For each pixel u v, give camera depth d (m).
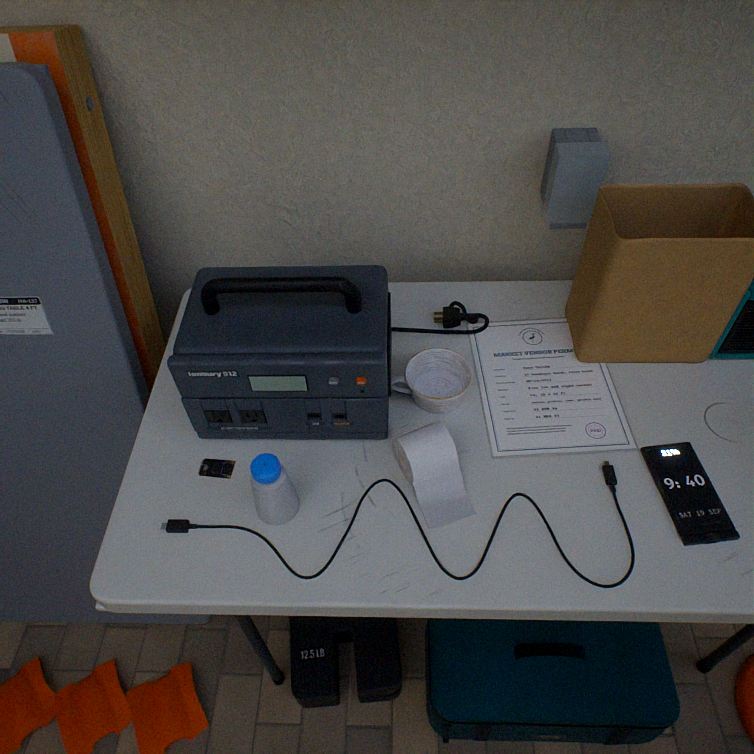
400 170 1.051
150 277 1.253
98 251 0.941
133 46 0.908
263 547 0.837
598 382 0.991
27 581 1.419
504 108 0.963
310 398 0.859
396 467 0.908
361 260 1.203
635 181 1.053
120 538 0.855
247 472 0.914
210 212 1.128
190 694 1.385
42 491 1.239
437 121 0.982
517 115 0.970
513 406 0.968
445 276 1.227
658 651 1.247
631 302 0.913
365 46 0.898
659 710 1.181
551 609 0.771
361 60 0.913
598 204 0.907
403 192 1.083
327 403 0.864
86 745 1.342
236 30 0.887
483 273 1.218
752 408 0.948
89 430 1.137
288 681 1.418
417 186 1.073
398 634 1.474
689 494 0.850
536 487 0.878
